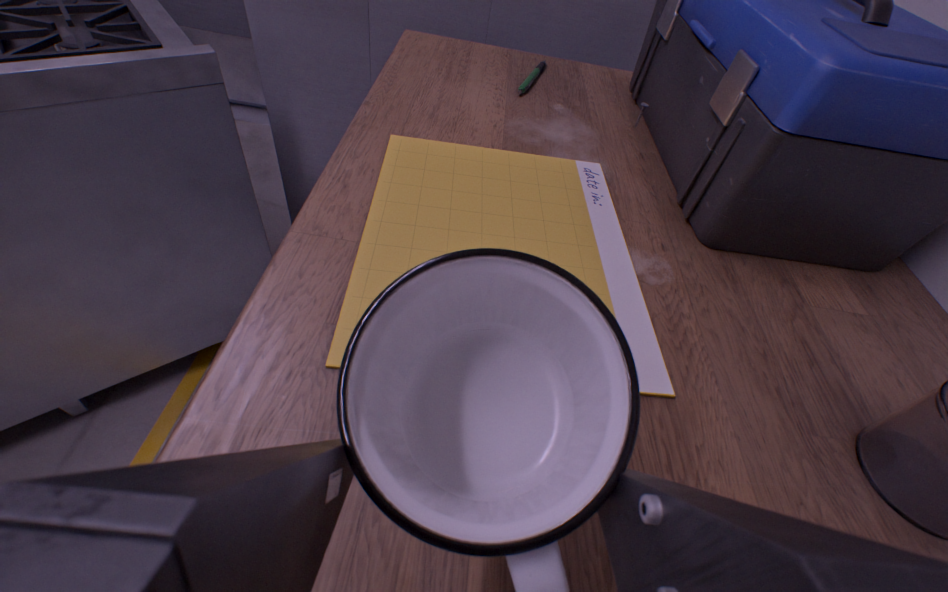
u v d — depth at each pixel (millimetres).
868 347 373
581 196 457
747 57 379
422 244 374
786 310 389
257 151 1958
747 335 362
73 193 769
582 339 157
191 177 872
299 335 301
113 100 718
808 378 340
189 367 1235
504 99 592
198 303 1077
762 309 386
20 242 768
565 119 578
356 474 126
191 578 58
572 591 223
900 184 365
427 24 819
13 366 901
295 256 349
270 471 80
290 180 1100
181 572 56
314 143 1019
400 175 436
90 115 713
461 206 417
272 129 1002
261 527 78
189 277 1015
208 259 1015
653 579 98
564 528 120
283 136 1013
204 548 60
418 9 802
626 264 395
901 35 358
